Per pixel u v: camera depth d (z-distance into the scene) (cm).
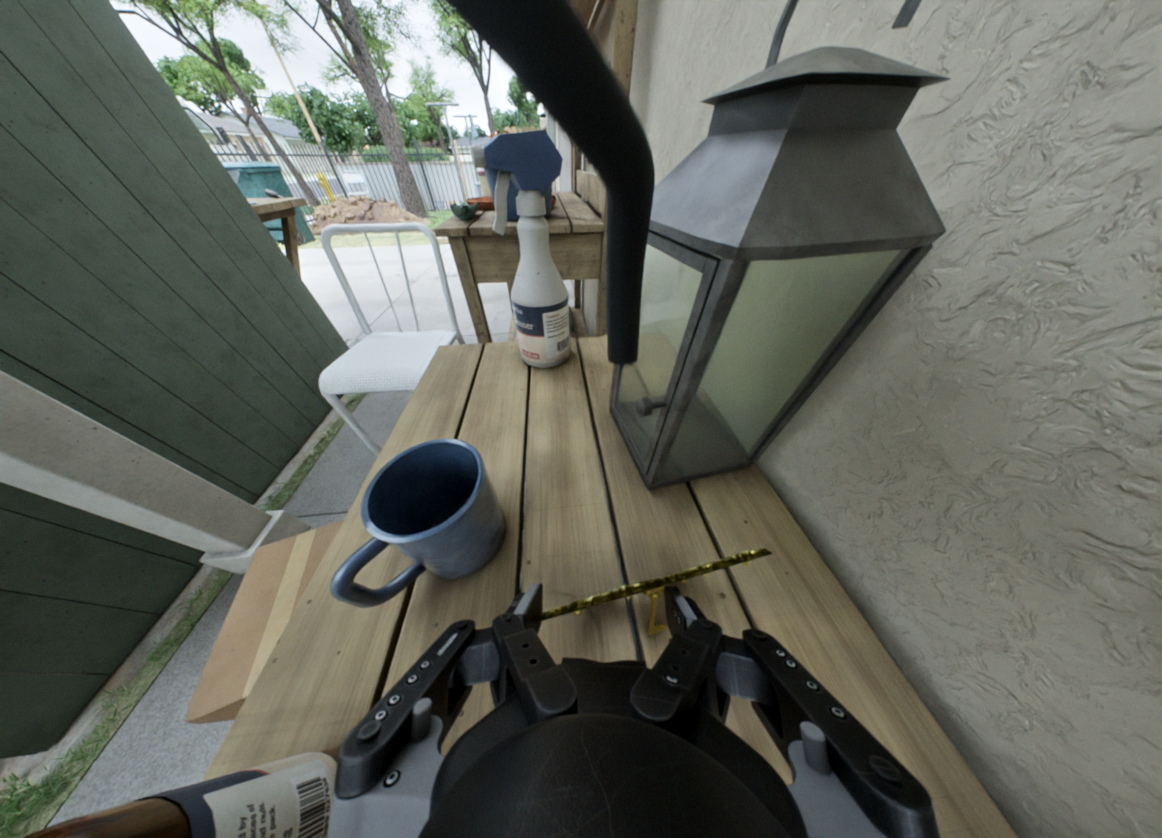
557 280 37.1
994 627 15.7
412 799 6.2
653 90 56.1
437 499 24.6
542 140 28.2
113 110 77.8
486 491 19.0
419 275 315.5
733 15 32.5
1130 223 11.3
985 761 16.4
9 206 61.6
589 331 180.7
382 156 651.2
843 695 17.3
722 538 24.4
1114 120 11.5
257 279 113.0
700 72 39.8
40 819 55.8
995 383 15.0
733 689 10.1
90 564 68.8
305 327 133.4
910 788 5.5
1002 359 14.8
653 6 53.4
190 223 92.9
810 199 12.2
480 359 48.0
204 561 78.7
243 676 56.5
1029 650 14.6
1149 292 11.0
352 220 535.8
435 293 271.8
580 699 7.9
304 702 17.3
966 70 15.3
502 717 7.4
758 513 26.1
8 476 49.9
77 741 63.2
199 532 70.6
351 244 440.1
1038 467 13.9
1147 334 11.1
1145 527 11.4
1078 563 13.0
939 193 16.7
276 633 61.5
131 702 67.8
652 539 24.4
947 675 17.8
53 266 66.6
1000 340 14.8
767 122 12.7
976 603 16.3
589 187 105.0
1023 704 14.9
